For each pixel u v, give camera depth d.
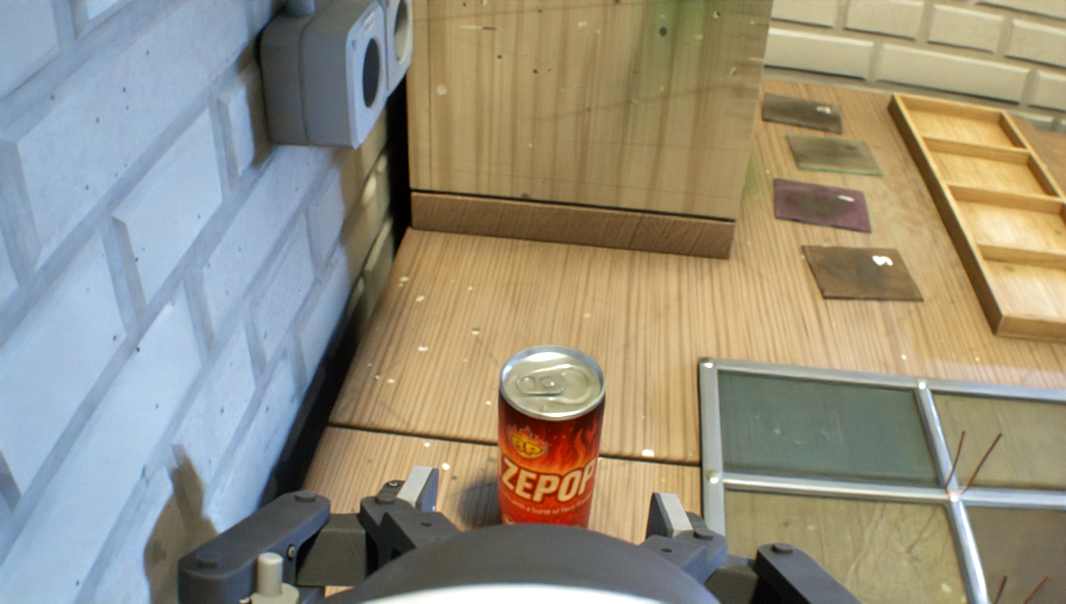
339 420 0.600
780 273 0.758
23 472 0.286
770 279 0.750
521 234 0.777
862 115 1.030
